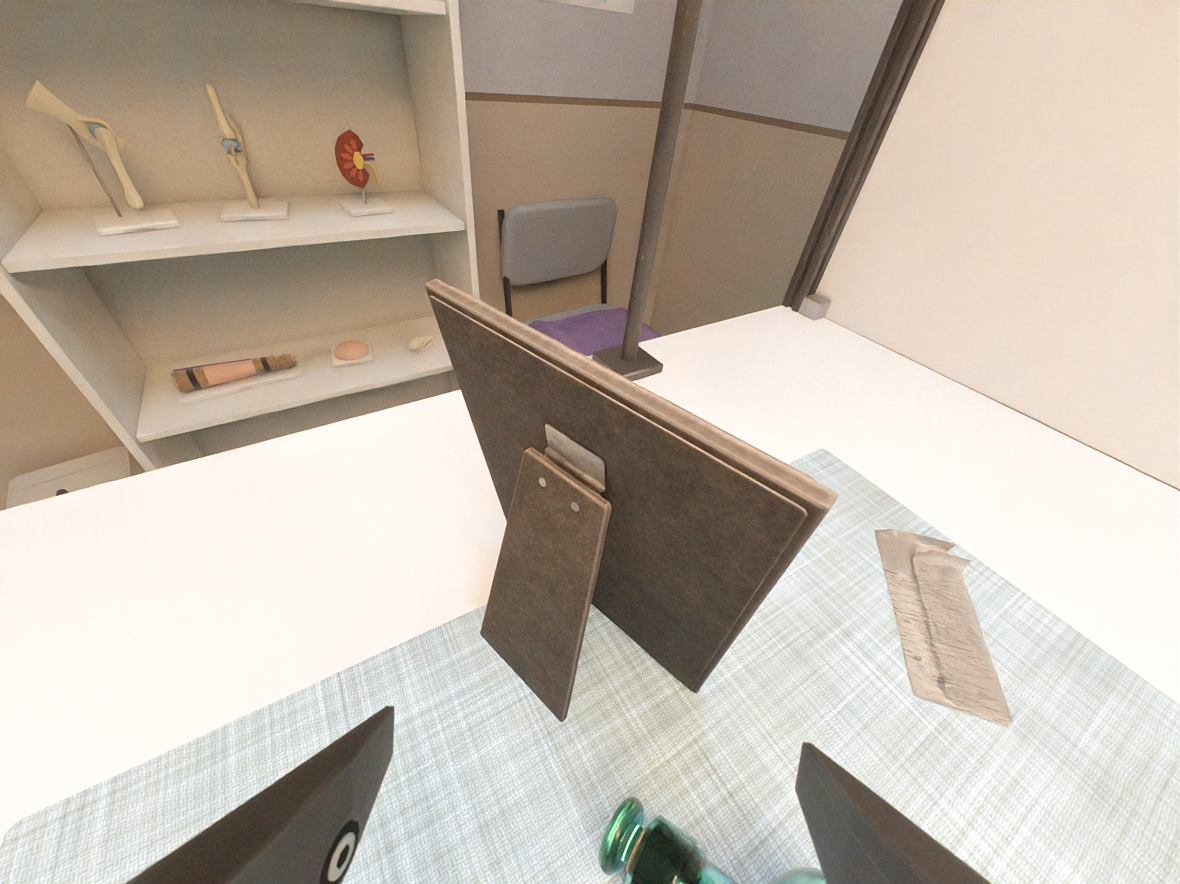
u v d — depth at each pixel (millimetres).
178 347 1133
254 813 56
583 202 1369
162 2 807
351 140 944
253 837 53
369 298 1307
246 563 293
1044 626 302
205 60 875
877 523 361
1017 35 424
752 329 616
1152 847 215
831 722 246
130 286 1015
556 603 201
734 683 258
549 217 1332
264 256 1114
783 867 200
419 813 204
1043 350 476
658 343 565
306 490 343
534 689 243
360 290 1281
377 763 76
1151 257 398
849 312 634
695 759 228
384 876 188
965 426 478
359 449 381
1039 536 366
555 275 1505
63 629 253
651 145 1510
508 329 151
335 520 324
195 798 202
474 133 1212
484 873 191
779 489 107
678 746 232
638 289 447
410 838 197
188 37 847
